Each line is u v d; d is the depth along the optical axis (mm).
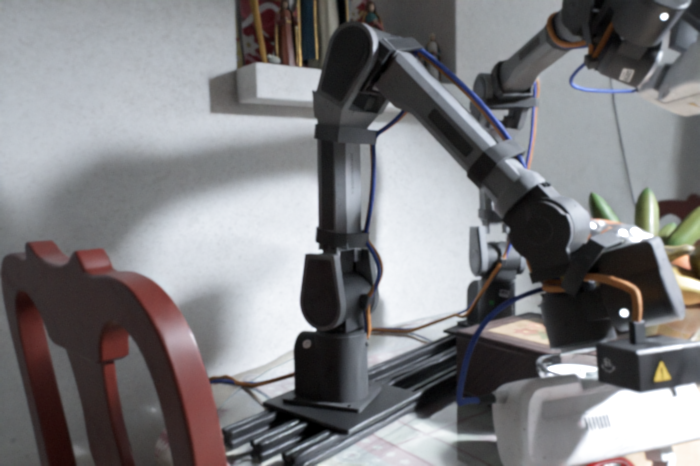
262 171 1037
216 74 976
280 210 1063
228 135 995
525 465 479
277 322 1073
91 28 859
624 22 643
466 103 1230
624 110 1724
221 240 999
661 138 1861
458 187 1331
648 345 464
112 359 544
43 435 717
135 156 906
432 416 744
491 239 1408
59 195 847
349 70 634
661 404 531
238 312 1025
